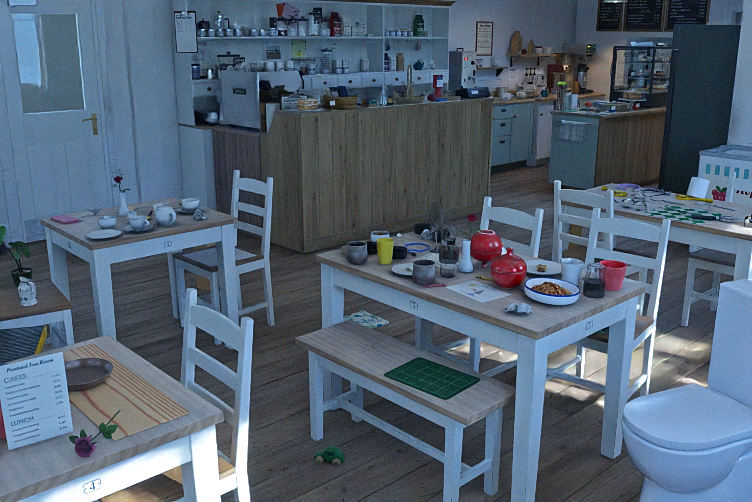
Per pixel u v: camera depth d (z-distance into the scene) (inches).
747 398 100.87
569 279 111.21
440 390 104.41
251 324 83.36
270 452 121.82
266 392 142.48
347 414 134.40
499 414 106.78
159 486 81.84
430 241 137.08
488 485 110.17
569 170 318.64
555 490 111.61
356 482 113.70
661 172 260.98
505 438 126.28
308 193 229.80
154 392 78.38
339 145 234.30
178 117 270.71
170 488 81.49
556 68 411.52
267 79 239.14
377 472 116.36
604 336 123.49
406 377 108.39
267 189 166.83
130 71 253.55
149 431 70.85
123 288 200.82
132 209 158.99
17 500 61.51
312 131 225.90
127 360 86.41
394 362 113.61
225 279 156.81
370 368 111.54
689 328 174.02
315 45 305.57
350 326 127.66
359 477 115.02
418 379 107.76
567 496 110.20
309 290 199.77
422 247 133.18
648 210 162.17
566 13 420.43
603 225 136.97
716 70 239.97
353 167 240.20
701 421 95.33
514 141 375.94
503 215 143.78
